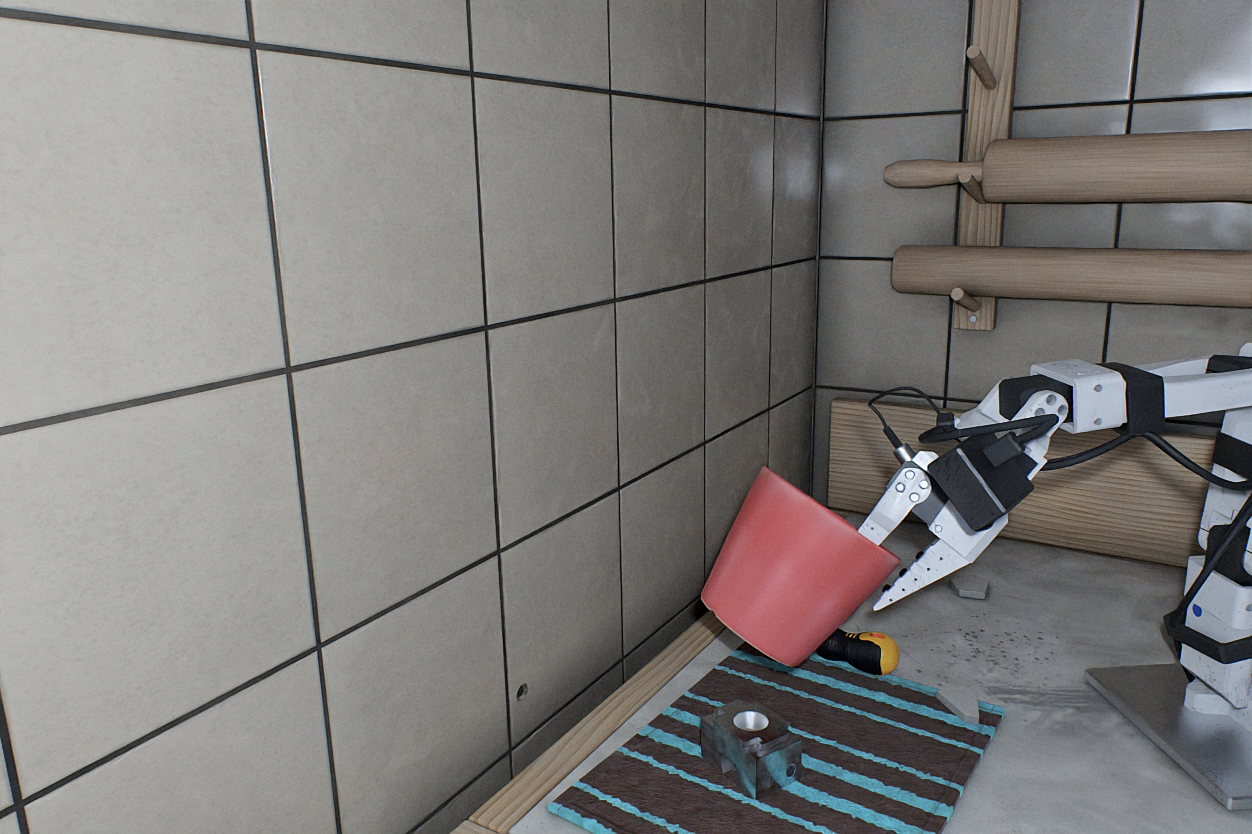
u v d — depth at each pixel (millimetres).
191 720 435
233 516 442
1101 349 930
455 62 534
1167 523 908
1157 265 830
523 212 602
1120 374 542
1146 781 588
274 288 447
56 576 375
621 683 784
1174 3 837
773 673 718
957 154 963
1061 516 959
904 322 1029
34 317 357
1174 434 895
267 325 446
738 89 846
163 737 423
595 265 680
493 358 593
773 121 920
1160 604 829
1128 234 896
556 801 575
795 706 672
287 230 450
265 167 438
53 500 370
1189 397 547
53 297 362
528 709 670
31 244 353
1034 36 902
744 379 930
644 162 722
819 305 1078
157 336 400
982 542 557
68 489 375
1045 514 967
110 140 374
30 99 347
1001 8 893
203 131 407
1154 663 730
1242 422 597
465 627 599
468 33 543
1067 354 948
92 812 398
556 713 706
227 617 445
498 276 588
